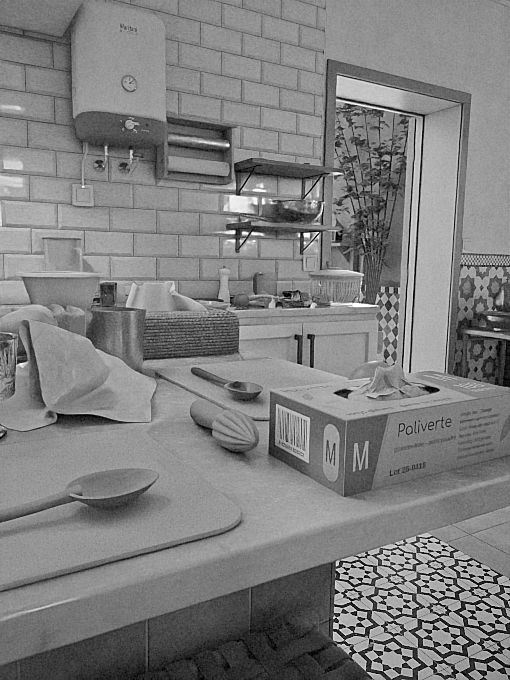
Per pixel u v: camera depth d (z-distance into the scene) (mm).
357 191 4616
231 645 665
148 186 2355
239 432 499
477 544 2280
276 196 2674
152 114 2075
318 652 670
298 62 2634
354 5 2750
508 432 530
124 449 517
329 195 2801
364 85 2897
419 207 3515
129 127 2032
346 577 2022
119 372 789
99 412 617
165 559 337
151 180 2354
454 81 3147
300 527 381
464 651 1646
